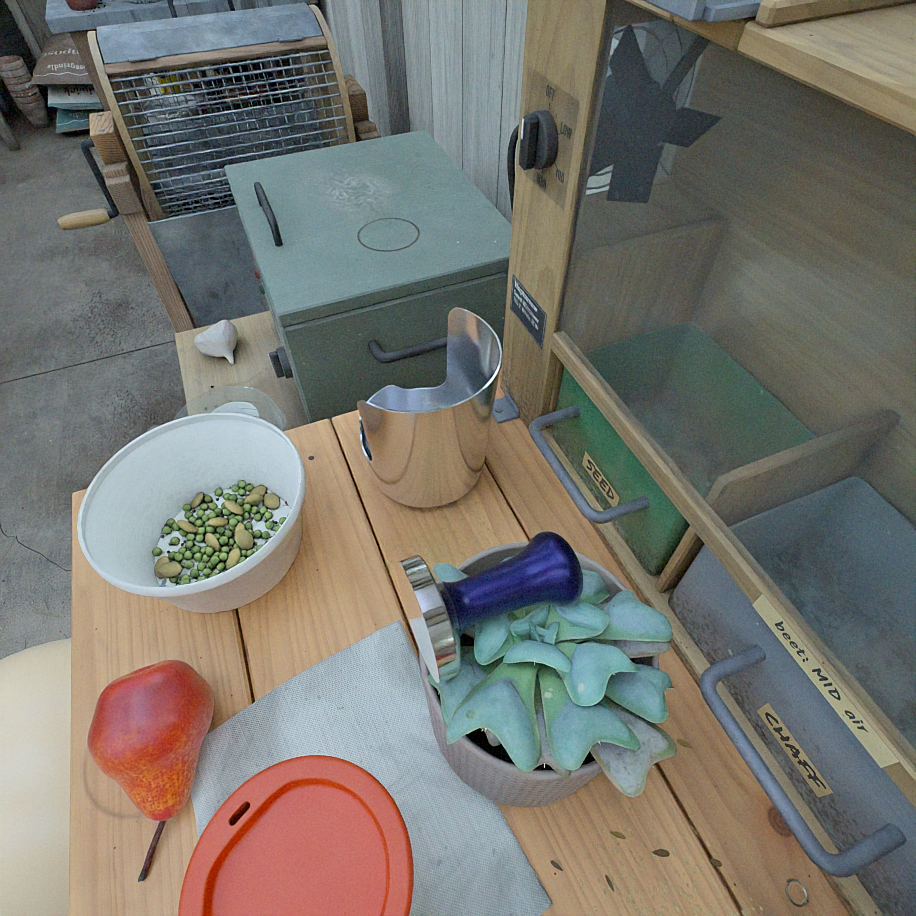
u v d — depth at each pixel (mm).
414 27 1002
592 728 237
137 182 1082
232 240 1080
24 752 562
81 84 2785
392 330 661
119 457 427
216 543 448
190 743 340
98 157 2789
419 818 346
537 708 267
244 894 244
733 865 331
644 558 427
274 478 477
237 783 358
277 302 601
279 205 726
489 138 866
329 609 431
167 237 1023
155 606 433
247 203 730
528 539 474
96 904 323
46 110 2990
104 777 362
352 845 256
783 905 320
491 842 337
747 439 456
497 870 329
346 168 787
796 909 319
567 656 275
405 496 463
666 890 324
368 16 1210
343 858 253
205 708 351
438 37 924
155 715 328
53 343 1929
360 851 255
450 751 310
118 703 330
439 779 358
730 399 460
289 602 435
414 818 346
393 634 415
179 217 999
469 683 265
